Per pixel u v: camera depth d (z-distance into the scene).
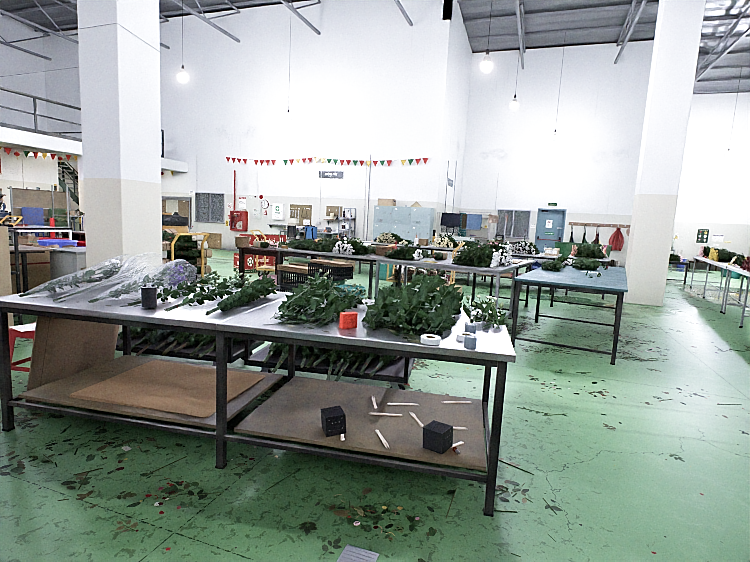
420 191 13.810
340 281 6.193
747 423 3.261
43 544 1.748
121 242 4.500
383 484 2.266
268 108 15.243
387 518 2.008
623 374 4.249
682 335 6.074
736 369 4.610
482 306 2.535
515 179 16.982
